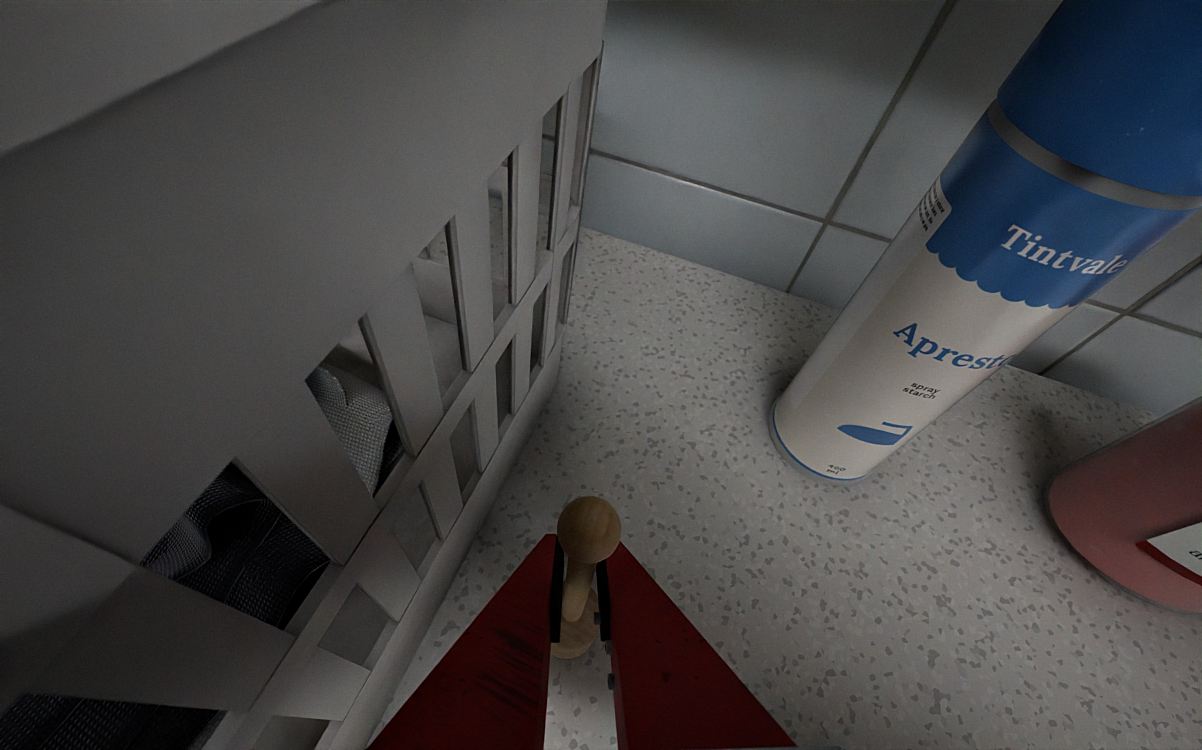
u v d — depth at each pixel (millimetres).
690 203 298
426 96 67
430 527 194
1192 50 90
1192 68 91
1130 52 96
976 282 135
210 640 66
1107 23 98
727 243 310
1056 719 180
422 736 70
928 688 182
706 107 255
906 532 215
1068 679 188
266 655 81
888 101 226
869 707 177
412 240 76
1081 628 199
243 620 71
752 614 191
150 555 165
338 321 67
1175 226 114
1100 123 103
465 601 184
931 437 245
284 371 60
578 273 287
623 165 295
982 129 127
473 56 74
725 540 206
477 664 84
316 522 80
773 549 206
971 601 201
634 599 104
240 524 165
